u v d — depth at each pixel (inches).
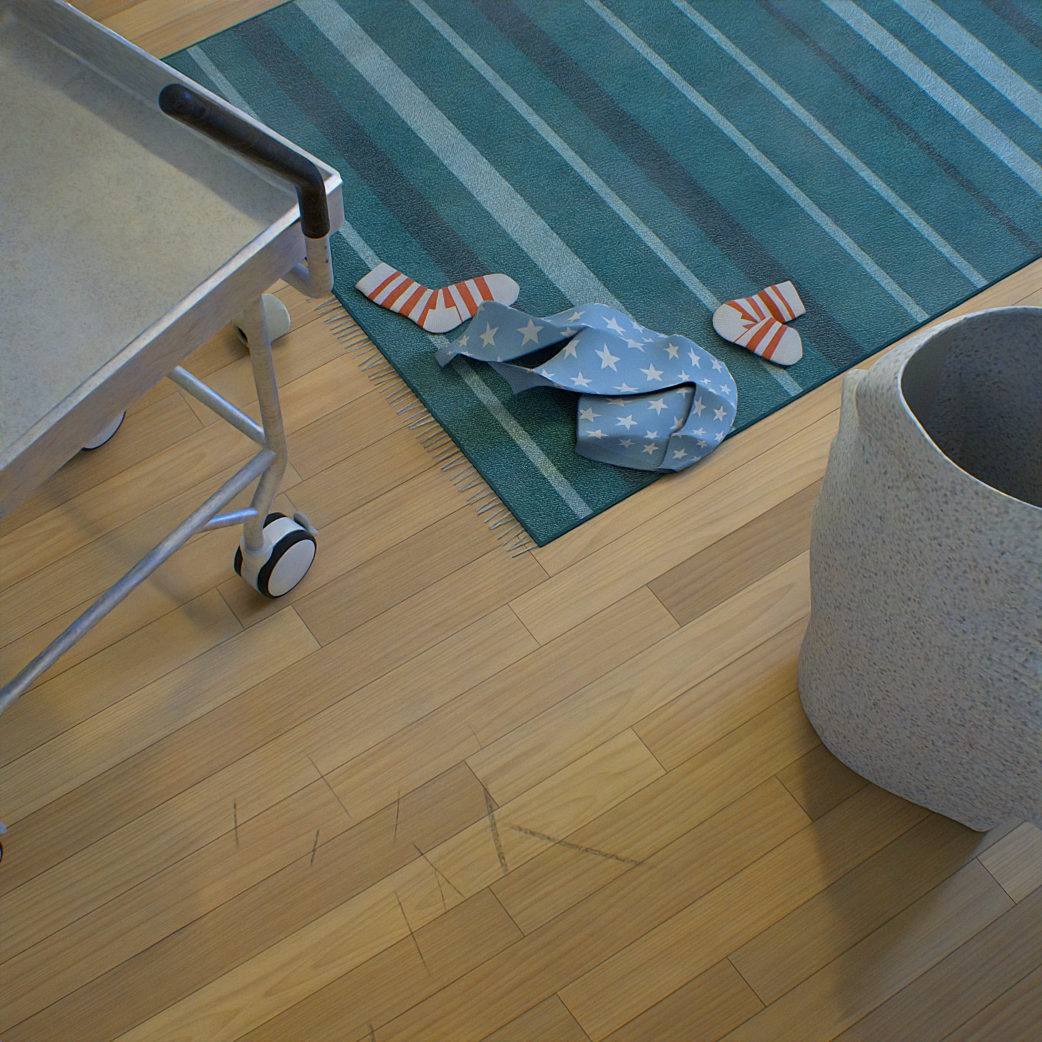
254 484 106.27
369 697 98.88
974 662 79.92
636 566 103.45
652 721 98.22
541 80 124.16
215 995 89.67
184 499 105.68
